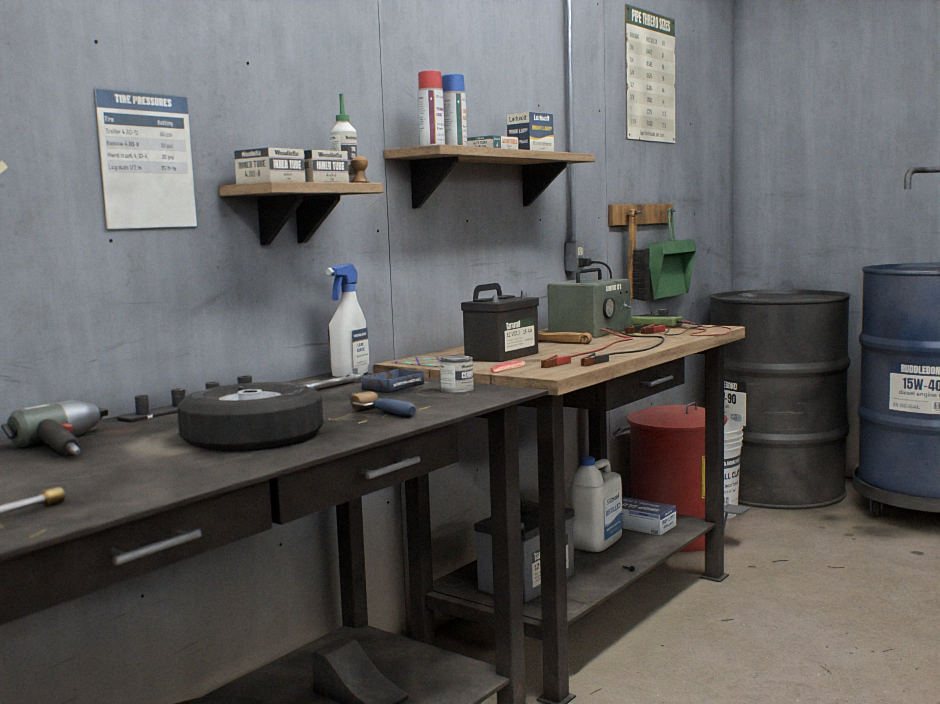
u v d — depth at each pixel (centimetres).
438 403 202.0
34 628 189.1
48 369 188.1
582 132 341.8
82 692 198.2
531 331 266.9
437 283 282.2
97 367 196.5
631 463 364.5
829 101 421.4
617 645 277.7
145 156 201.8
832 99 420.5
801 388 390.3
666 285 389.7
